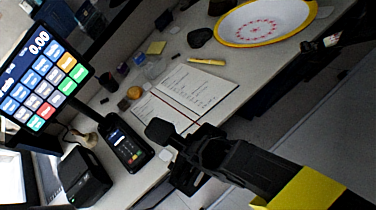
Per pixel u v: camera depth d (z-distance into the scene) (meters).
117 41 0.728
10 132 0.609
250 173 0.162
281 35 0.419
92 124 0.770
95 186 0.501
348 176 0.372
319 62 0.556
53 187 1.710
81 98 0.825
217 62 0.515
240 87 0.456
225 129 1.001
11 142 0.587
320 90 0.825
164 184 0.689
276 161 0.157
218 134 0.283
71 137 0.824
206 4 0.664
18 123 0.394
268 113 0.910
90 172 0.508
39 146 0.700
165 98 0.580
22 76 0.356
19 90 0.364
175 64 0.627
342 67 0.813
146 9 0.704
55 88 0.379
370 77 0.415
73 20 3.060
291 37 0.434
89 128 0.770
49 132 0.857
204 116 0.480
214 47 0.558
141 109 0.623
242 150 0.176
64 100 0.393
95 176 0.502
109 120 0.690
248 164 0.166
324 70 0.848
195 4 0.701
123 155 0.533
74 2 3.270
